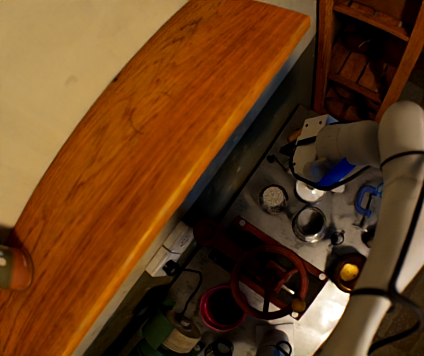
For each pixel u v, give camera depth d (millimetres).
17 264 237
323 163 420
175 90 276
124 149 270
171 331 604
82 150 287
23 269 242
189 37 299
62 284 241
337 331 190
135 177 255
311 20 703
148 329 633
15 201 279
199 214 793
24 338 232
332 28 722
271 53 259
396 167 248
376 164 343
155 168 252
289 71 769
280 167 937
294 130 965
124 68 312
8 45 187
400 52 781
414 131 242
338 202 841
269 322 778
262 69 255
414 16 501
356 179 845
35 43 209
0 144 231
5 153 241
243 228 885
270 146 1007
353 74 904
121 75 309
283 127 1017
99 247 242
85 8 230
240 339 782
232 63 268
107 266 233
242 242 857
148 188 247
